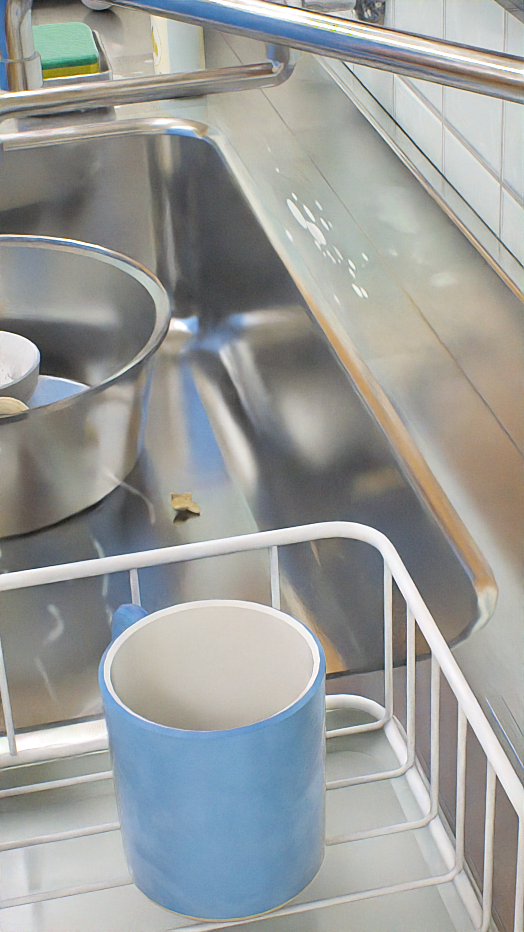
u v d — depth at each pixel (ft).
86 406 4.130
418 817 2.404
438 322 3.670
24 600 4.041
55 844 2.398
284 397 4.266
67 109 3.902
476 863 2.350
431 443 3.315
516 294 3.158
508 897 2.294
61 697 3.726
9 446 4.066
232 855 2.049
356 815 2.422
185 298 5.164
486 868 2.040
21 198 4.947
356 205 4.204
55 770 2.467
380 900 2.281
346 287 3.924
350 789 2.469
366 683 2.698
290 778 2.029
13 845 2.266
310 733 2.031
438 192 3.569
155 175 4.997
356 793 2.461
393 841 2.374
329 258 4.063
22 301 4.903
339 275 3.980
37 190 4.946
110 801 2.469
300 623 2.124
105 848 2.387
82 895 2.312
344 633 3.830
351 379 3.601
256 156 4.648
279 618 2.142
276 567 2.353
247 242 4.474
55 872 2.351
